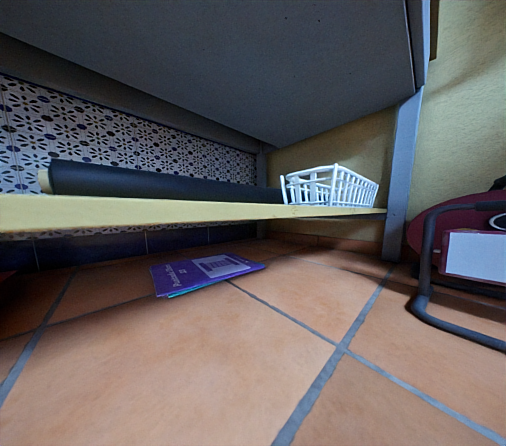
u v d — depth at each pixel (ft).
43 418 0.431
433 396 0.474
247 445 0.378
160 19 0.869
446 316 0.830
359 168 2.012
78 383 0.519
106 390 0.498
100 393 0.490
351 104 1.575
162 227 2.198
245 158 3.028
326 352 0.625
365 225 2.026
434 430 0.401
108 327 0.772
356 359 0.598
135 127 1.894
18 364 0.590
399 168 1.576
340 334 0.715
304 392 0.489
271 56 1.081
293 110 1.661
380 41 0.992
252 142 2.795
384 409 0.444
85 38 0.960
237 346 0.656
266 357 0.606
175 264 1.606
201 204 0.307
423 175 1.613
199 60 1.105
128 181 0.627
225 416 0.432
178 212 0.280
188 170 2.351
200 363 0.584
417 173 1.643
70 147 1.576
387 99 1.509
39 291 1.135
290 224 2.877
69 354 0.626
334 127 2.057
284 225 2.980
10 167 1.365
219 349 0.643
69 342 0.684
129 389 0.500
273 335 0.713
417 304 0.877
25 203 0.173
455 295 1.034
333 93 1.426
